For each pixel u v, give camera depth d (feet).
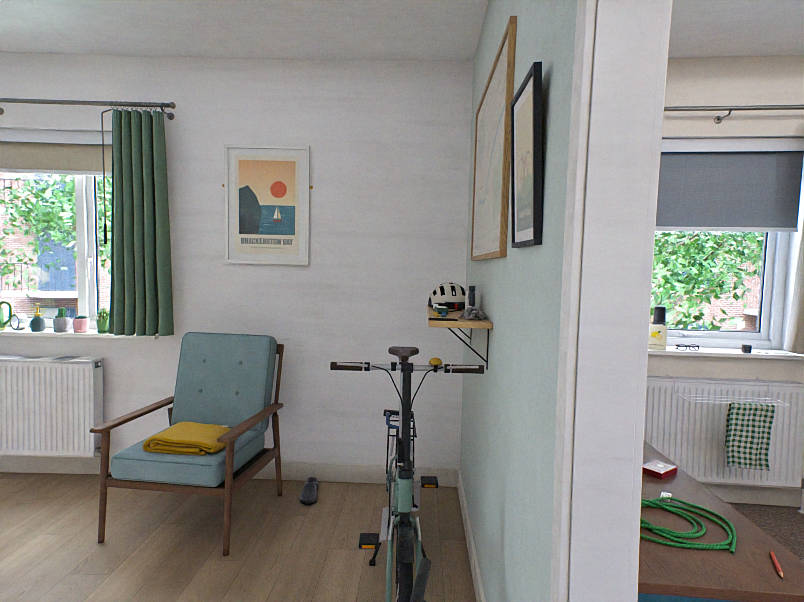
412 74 10.223
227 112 10.449
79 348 10.927
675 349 10.432
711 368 10.328
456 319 6.486
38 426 10.628
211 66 10.404
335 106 10.337
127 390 10.942
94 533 8.686
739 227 10.348
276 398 9.921
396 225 10.437
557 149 3.550
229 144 10.418
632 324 2.929
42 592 7.190
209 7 8.399
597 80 2.850
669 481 4.995
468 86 10.187
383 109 10.295
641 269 2.906
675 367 10.360
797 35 9.095
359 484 10.703
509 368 5.164
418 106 10.259
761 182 10.296
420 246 10.442
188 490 8.159
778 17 8.467
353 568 7.768
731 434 9.379
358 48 9.736
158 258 10.193
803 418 9.904
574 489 3.008
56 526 8.912
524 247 4.572
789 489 10.368
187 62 10.421
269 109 10.405
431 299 8.679
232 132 10.471
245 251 10.583
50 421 10.612
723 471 10.034
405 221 10.423
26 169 10.959
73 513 9.359
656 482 4.959
